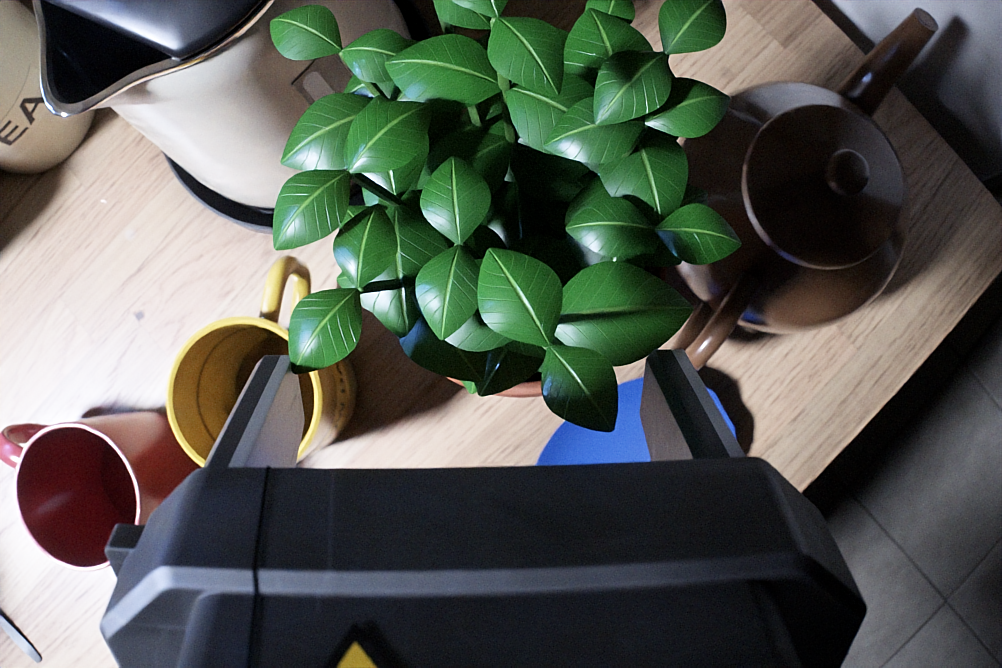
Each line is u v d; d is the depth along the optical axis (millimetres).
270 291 389
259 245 476
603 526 109
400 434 467
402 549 105
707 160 385
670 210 201
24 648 460
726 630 95
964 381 1356
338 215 176
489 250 166
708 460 122
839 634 112
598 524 110
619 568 103
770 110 375
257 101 313
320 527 108
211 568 100
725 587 102
